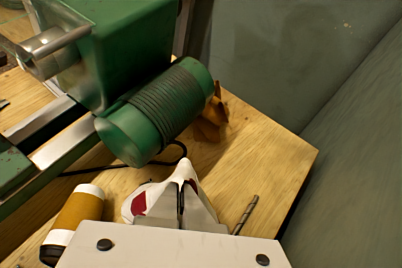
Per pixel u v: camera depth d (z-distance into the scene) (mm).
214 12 1251
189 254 116
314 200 463
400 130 328
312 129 1060
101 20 303
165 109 358
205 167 502
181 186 191
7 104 500
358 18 926
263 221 465
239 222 448
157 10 346
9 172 340
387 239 220
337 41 1014
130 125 330
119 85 373
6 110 493
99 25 298
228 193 482
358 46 982
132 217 284
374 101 514
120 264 104
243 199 481
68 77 394
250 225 457
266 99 1393
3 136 365
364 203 294
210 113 533
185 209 167
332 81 1126
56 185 435
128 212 288
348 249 264
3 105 491
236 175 505
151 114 345
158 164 482
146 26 345
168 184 199
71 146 396
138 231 124
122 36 318
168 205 167
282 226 543
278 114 1409
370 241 239
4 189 335
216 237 130
